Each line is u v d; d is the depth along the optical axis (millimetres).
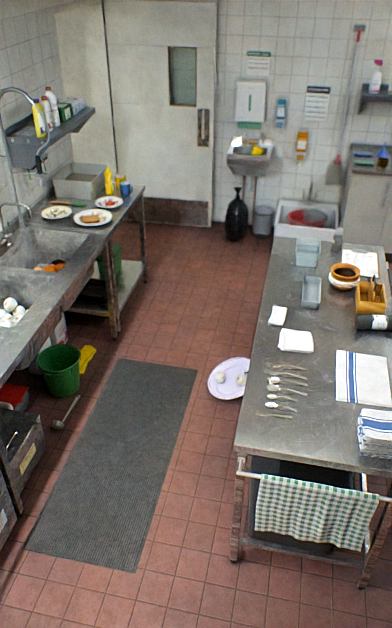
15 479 2795
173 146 5085
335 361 2446
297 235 4900
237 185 5373
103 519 2770
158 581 2510
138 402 3462
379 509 2829
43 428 3283
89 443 3180
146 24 4503
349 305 2816
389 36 4344
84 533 2703
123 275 4378
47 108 3286
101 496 2883
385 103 4642
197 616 2382
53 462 3072
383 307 2693
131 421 3326
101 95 4911
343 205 4946
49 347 3523
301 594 2463
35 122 3223
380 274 3074
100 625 2350
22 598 2444
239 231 5172
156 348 3921
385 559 2603
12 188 3444
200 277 4734
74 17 4566
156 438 3215
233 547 2493
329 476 2342
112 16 4513
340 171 4993
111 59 4719
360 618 2378
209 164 5127
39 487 2933
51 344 3840
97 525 2740
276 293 2907
